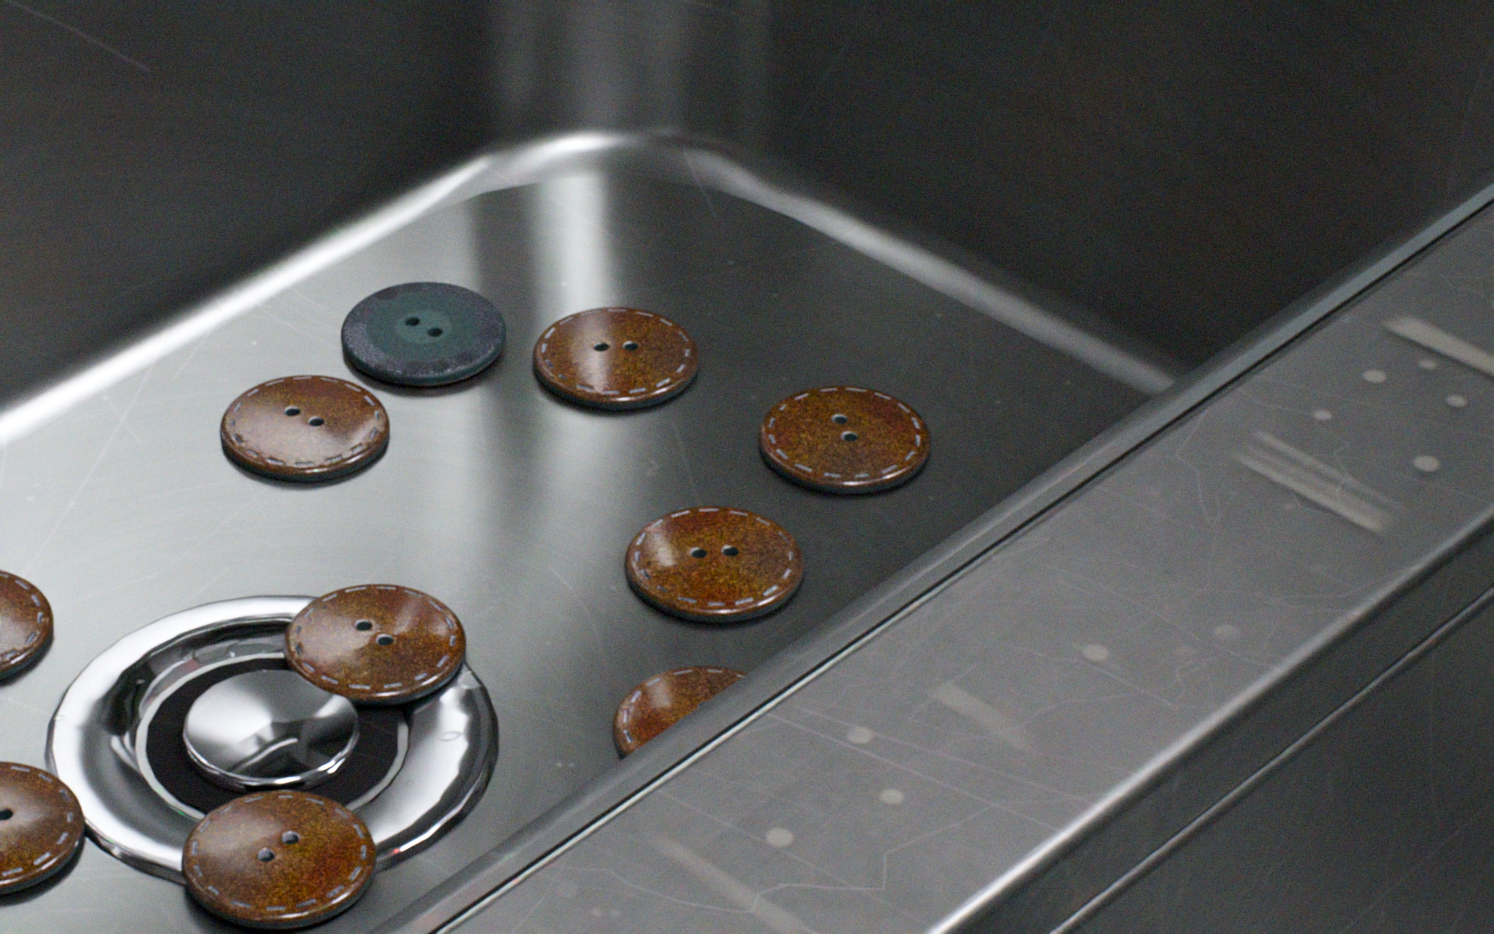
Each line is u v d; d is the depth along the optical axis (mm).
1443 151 625
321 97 707
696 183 732
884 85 704
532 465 665
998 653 412
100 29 666
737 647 626
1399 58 625
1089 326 687
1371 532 426
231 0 684
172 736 612
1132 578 421
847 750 400
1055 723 403
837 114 715
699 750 404
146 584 643
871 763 398
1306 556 423
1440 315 458
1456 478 433
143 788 602
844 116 714
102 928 579
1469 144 621
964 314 697
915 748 400
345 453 665
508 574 642
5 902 584
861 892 384
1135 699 405
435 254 716
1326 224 646
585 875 387
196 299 700
